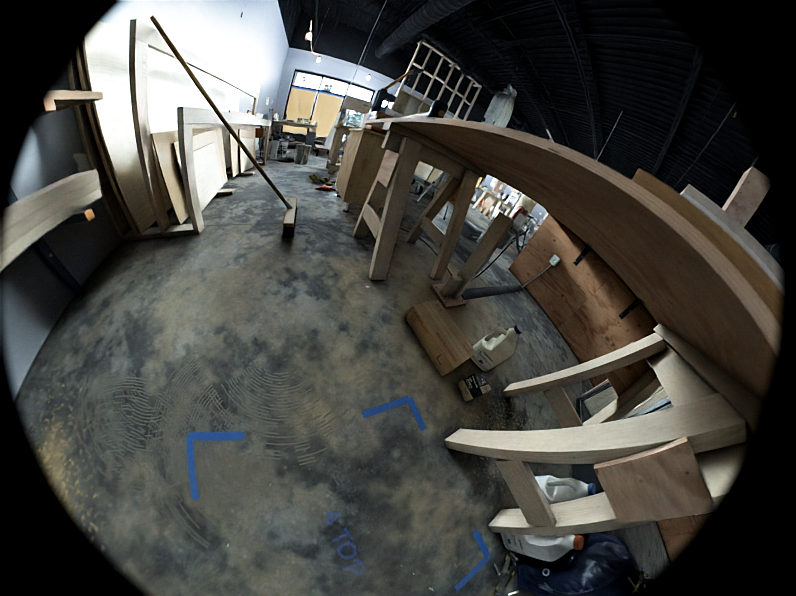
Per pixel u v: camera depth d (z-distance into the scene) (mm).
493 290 1408
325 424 427
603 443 112
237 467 224
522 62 1488
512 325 1161
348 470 342
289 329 609
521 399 698
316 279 836
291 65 2276
